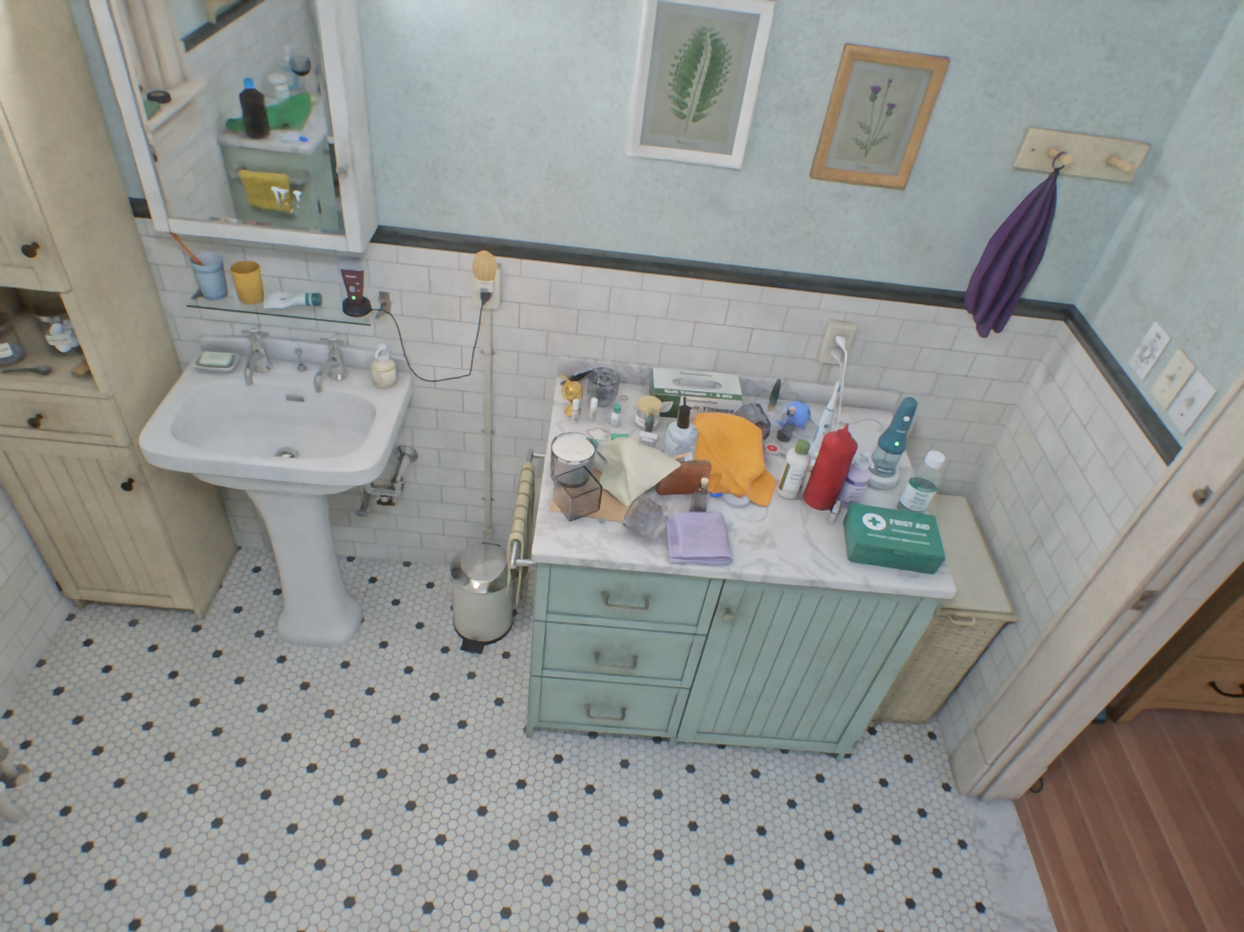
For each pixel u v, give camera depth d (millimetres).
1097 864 2224
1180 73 1664
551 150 1805
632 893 2034
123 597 2379
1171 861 2253
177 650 2394
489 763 2246
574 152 1807
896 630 1912
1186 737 2567
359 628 2524
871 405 2228
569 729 2351
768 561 1768
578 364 2157
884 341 2111
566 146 1798
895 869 2153
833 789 2304
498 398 2265
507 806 2163
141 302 1966
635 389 2179
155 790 2086
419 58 1680
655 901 2026
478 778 2211
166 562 2266
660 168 1827
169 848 1986
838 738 2251
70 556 2266
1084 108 1717
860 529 1786
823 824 2224
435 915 1945
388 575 2691
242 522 2631
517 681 2449
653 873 2076
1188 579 1646
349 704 2330
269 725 2254
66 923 1840
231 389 2090
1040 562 2058
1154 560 1646
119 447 1976
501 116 1757
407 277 2014
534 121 1762
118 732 2188
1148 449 1704
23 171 1519
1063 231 1906
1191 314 1633
